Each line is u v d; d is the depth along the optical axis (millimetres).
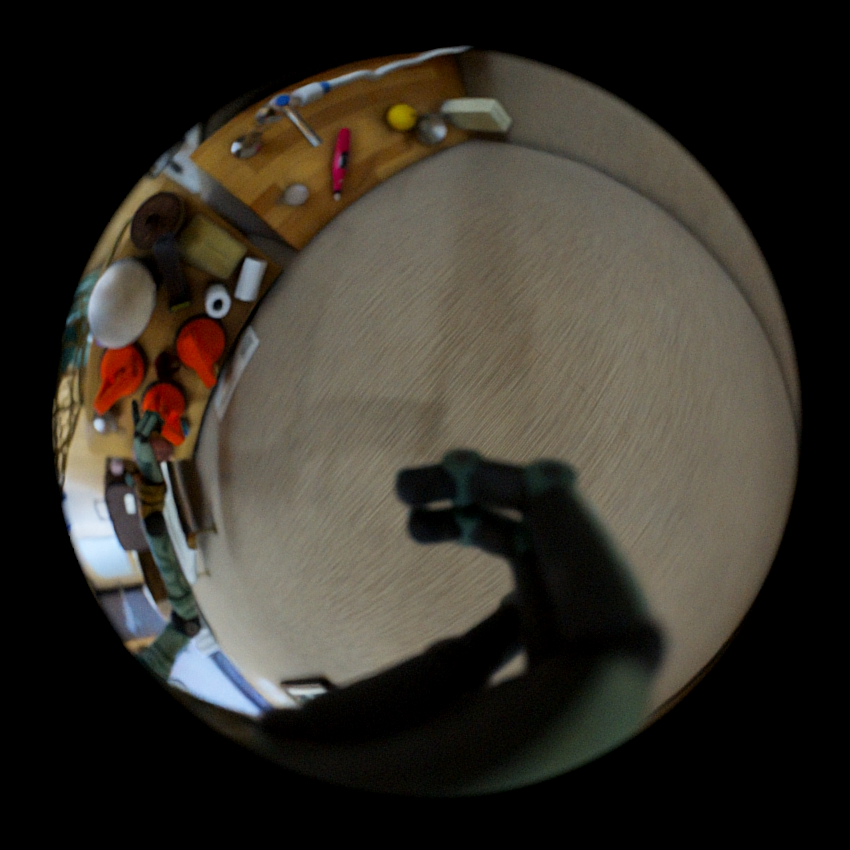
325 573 222
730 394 97
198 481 351
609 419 163
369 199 291
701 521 104
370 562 208
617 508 150
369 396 228
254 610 265
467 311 210
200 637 290
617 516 149
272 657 249
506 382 193
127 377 99
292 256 324
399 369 222
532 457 180
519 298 197
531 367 188
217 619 344
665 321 144
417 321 224
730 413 97
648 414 149
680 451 131
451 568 186
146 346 144
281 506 250
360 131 150
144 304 73
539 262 194
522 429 185
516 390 190
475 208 225
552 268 190
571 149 155
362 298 249
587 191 177
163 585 286
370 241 264
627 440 155
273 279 305
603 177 164
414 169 280
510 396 191
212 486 320
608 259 169
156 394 188
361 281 254
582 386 173
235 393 311
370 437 223
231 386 318
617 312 166
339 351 247
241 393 304
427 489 53
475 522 55
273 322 300
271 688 254
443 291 220
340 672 201
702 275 106
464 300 212
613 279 167
